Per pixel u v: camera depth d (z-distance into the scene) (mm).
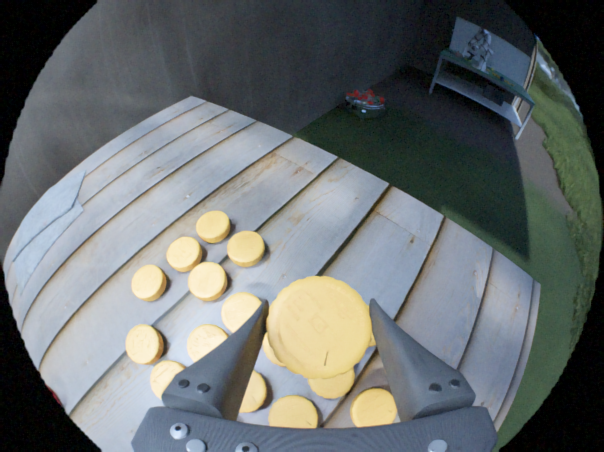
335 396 259
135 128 694
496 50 2607
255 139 625
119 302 340
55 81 461
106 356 278
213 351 91
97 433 174
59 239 407
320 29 1619
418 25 3428
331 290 142
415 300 365
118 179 531
